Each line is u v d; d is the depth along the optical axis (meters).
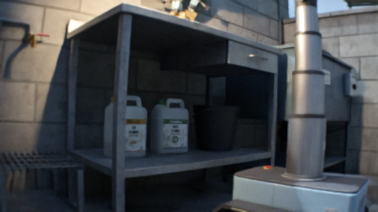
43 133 1.402
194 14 1.858
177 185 1.960
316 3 1.178
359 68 2.332
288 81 1.758
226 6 2.337
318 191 1.002
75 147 1.526
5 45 1.252
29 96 1.352
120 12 1.037
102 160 1.212
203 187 1.938
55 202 1.284
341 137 2.434
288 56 1.762
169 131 1.508
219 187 1.950
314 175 1.118
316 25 1.170
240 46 1.459
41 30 1.384
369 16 2.245
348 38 2.407
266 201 1.143
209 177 2.215
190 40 1.465
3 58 1.249
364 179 1.084
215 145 1.664
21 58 1.316
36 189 1.365
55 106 1.450
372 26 2.229
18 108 1.311
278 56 1.815
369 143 2.233
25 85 1.336
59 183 1.454
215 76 2.030
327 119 1.942
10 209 1.075
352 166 2.331
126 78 1.055
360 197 0.978
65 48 1.481
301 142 1.134
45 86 1.411
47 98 1.419
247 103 1.980
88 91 1.579
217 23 2.266
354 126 2.350
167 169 1.184
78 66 1.534
